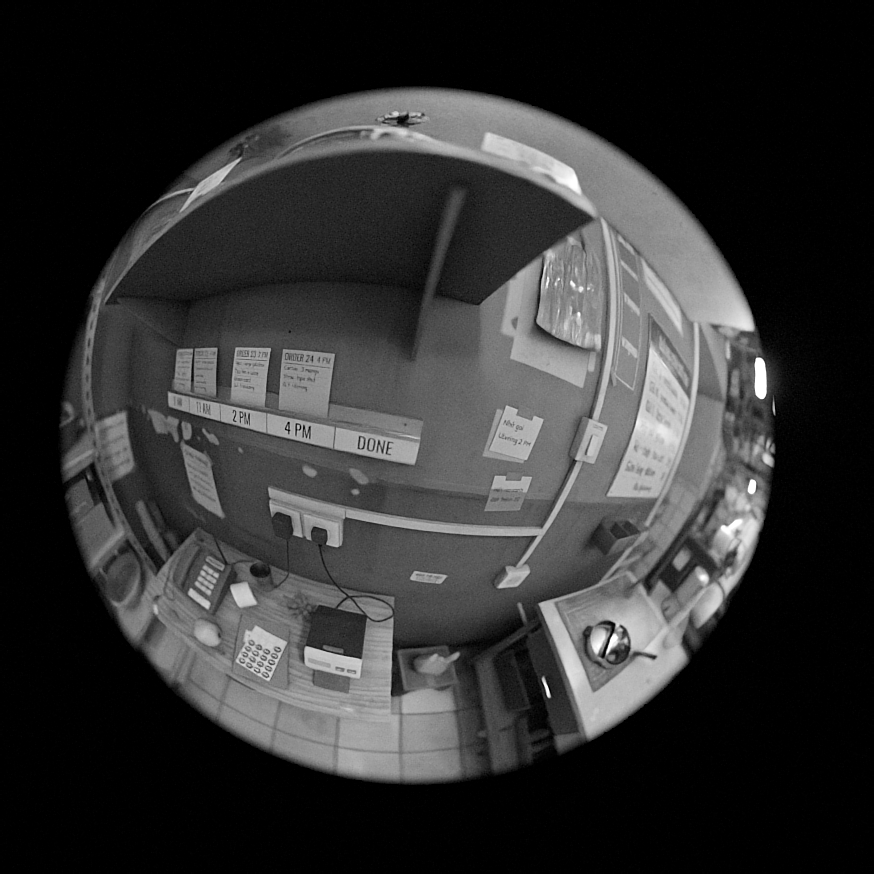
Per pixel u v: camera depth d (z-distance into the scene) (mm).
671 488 1091
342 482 429
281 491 424
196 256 91
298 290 304
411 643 781
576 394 382
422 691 508
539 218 74
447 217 93
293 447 404
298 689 161
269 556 521
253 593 375
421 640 764
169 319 210
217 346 320
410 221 121
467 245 147
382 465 419
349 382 368
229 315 300
